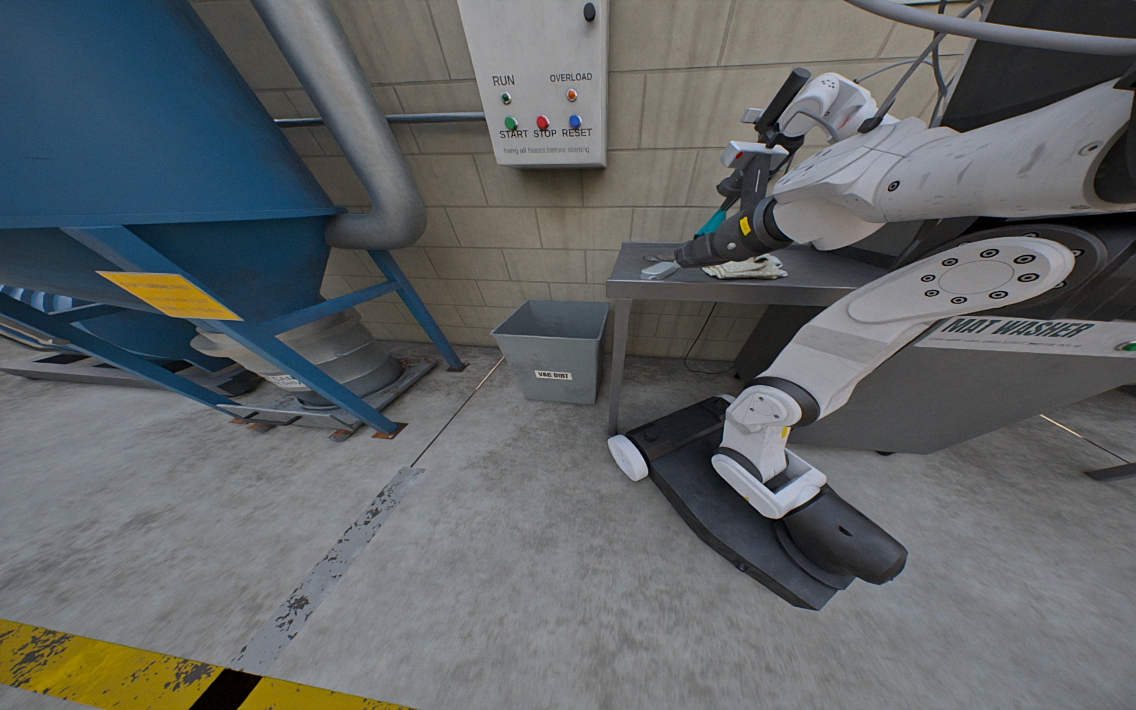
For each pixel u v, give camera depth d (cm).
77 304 92.7
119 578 67.1
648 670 54.0
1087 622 60.1
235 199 58.1
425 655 55.8
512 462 96.5
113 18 42.9
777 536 62.1
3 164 39.8
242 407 98.7
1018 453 99.8
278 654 55.8
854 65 66.2
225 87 56.5
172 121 49.2
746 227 32.7
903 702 50.6
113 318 98.7
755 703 50.5
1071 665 54.6
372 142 63.0
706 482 75.2
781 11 61.4
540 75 63.6
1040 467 94.7
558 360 97.8
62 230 43.8
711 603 62.9
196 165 52.6
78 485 88.8
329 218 79.9
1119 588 65.3
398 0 66.5
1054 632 58.7
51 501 84.1
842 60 65.8
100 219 45.9
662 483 79.2
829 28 62.4
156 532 76.3
